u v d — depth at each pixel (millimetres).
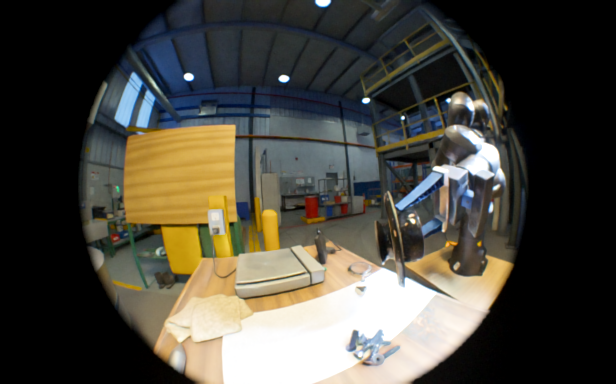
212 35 3234
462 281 227
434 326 128
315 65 6629
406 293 267
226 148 1370
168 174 1120
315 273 394
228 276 427
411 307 211
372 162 10933
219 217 574
